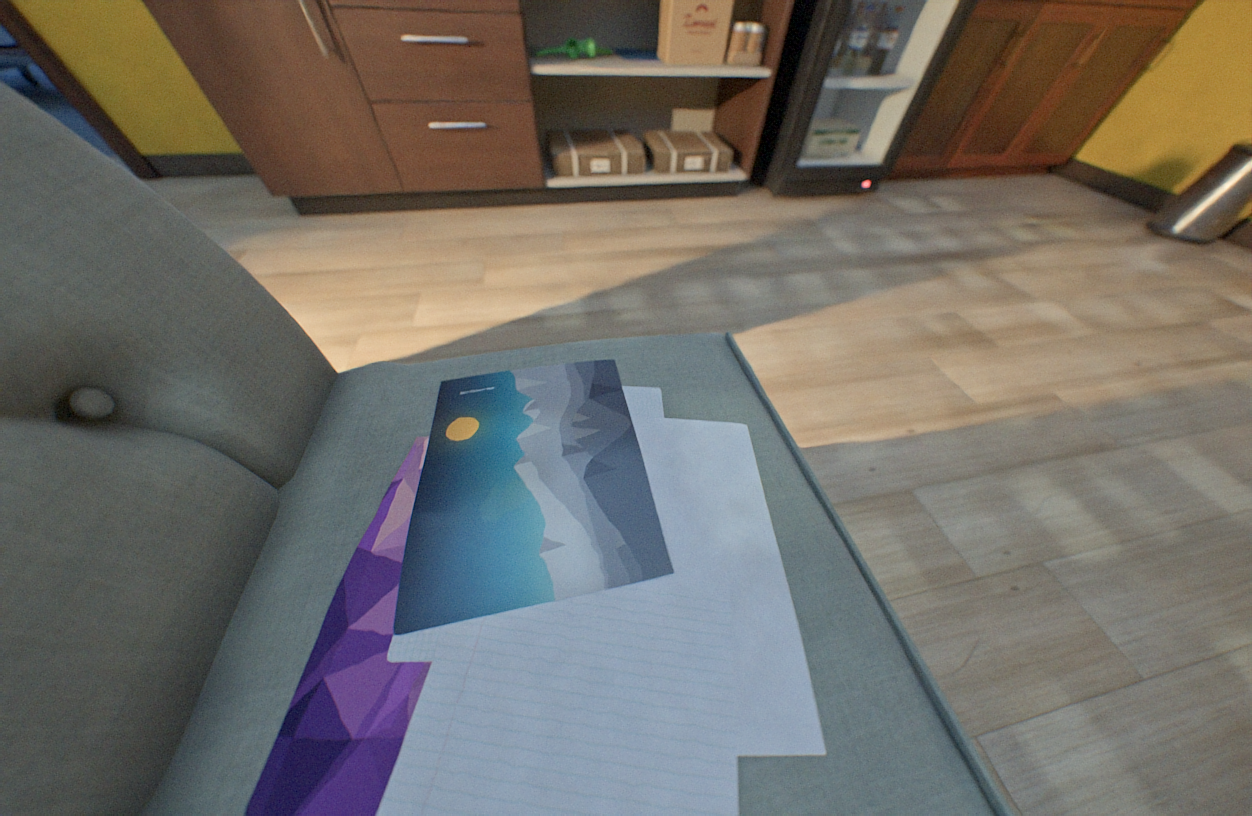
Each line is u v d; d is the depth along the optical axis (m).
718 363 0.499
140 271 0.274
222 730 0.242
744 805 0.227
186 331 0.293
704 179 1.777
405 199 1.629
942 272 1.503
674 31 1.431
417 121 1.388
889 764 0.247
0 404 0.209
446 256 1.432
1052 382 1.104
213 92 1.227
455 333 1.142
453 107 1.379
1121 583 0.734
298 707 0.247
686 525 0.334
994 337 1.236
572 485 0.345
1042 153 2.188
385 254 1.424
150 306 0.274
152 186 1.734
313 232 1.513
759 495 0.363
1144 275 1.554
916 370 1.115
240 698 0.250
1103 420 1.014
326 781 0.228
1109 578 0.739
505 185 1.606
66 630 0.202
